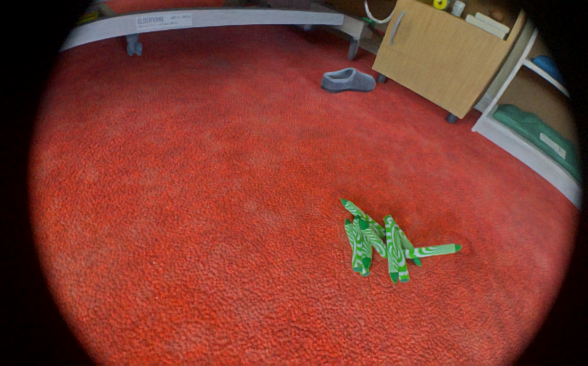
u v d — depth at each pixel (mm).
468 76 830
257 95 786
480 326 390
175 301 327
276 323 338
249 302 351
